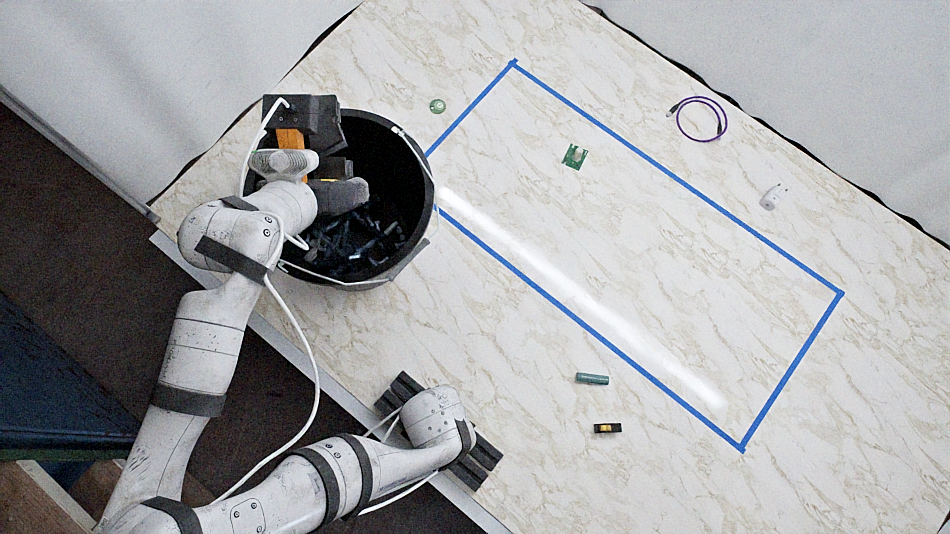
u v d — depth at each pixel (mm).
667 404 1284
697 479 1244
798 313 1346
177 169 1391
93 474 1479
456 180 1414
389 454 799
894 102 1217
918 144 1247
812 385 1303
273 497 664
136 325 2033
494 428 1262
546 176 1423
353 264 1314
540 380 1291
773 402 1290
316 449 746
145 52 1100
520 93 1482
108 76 1081
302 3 1382
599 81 1497
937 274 1379
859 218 1413
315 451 738
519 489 1230
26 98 979
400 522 1885
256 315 1318
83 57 1016
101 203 2150
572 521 1216
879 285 1369
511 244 1374
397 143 1171
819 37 1204
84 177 2175
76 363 1871
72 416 1497
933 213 1368
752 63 1371
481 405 1274
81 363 1994
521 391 1284
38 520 1127
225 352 641
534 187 1414
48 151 2200
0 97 908
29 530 1122
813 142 1430
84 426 1498
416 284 1343
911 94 1181
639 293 1350
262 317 1358
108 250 2103
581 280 1355
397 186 1309
